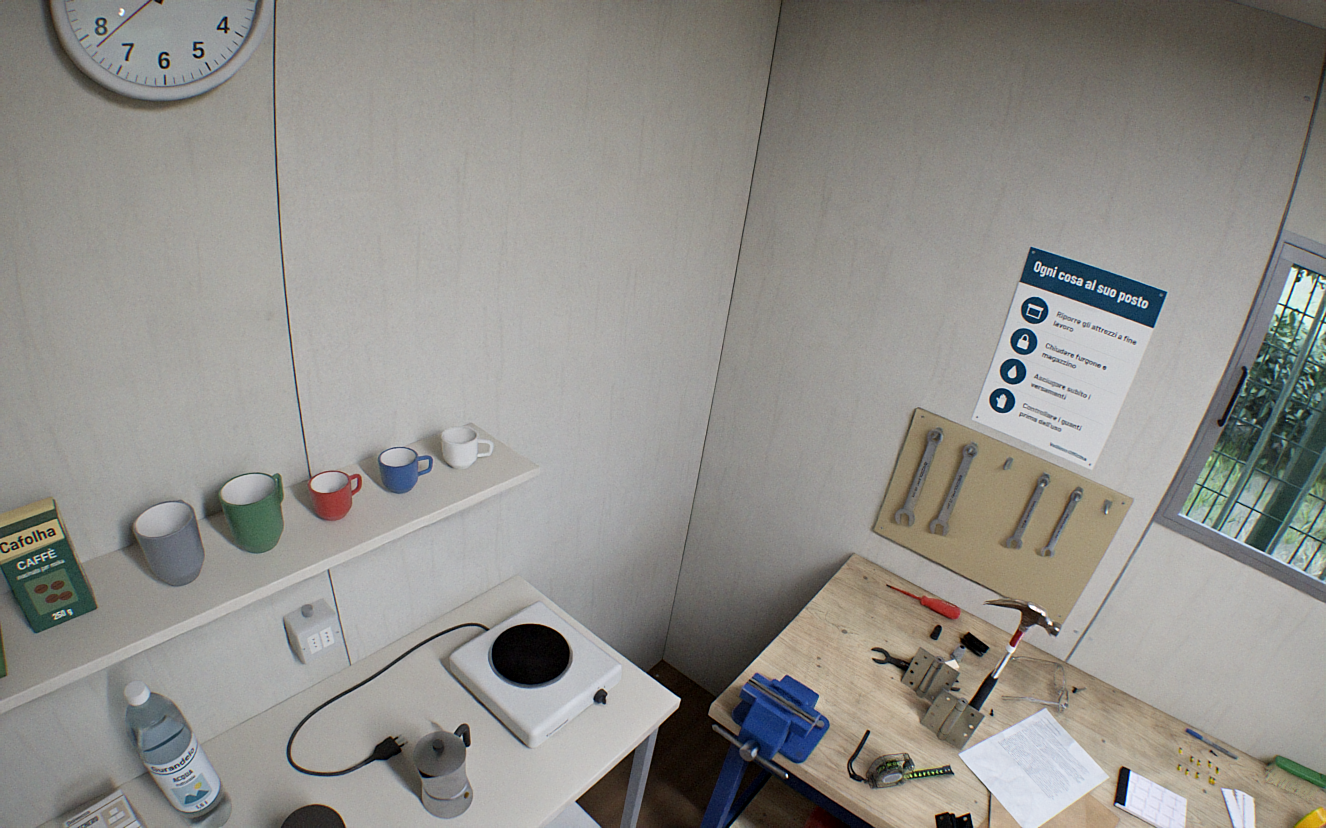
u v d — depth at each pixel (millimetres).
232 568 723
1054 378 1229
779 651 1327
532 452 1326
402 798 907
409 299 950
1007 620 1440
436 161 887
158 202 610
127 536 711
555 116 1022
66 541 558
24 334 534
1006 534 1377
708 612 2136
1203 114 893
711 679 2231
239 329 752
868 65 1287
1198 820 932
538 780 983
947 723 1119
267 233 734
